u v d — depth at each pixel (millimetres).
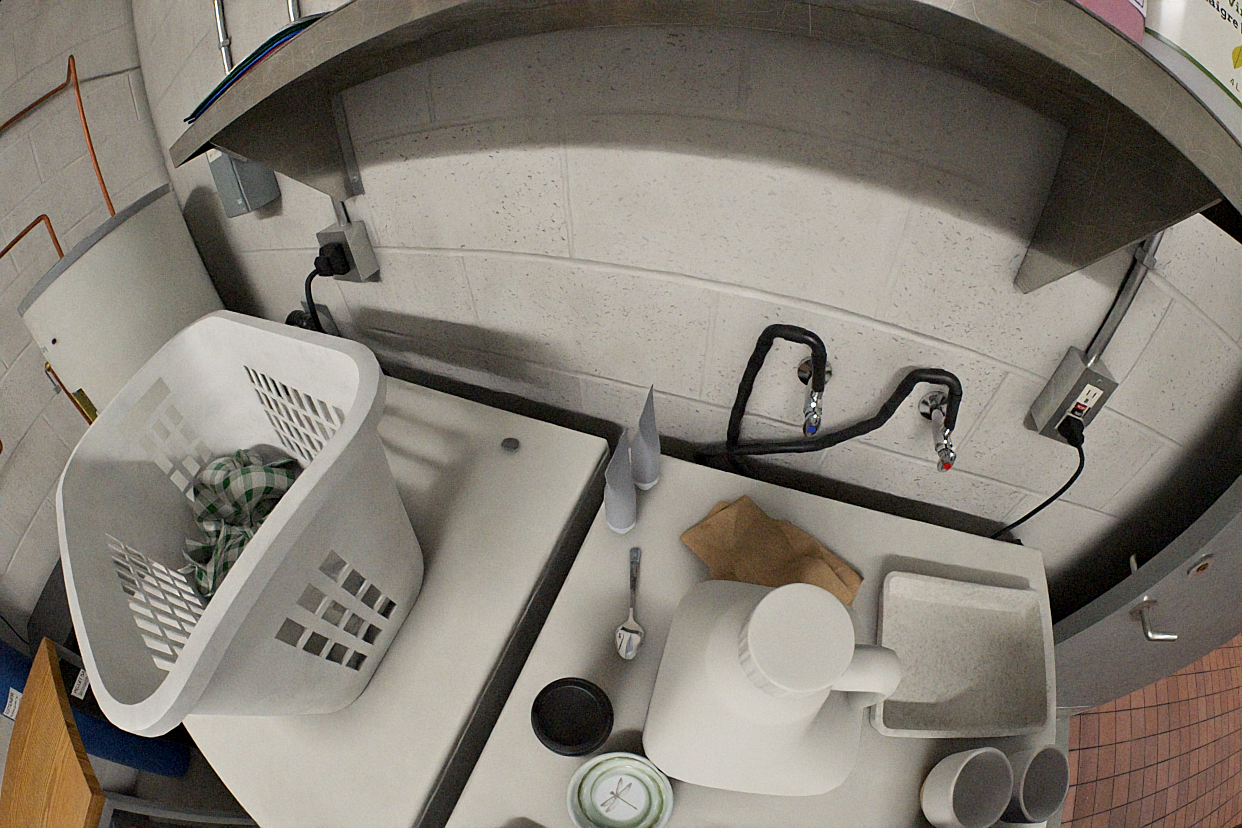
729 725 150
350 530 284
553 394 738
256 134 337
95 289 350
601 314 576
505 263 567
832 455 602
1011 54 149
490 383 783
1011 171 249
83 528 188
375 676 358
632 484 437
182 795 535
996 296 341
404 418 631
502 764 309
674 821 272
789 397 559
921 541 462
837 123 304
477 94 389
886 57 238
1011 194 264
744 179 381
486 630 408
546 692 277
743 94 317
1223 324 146
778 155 350
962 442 487
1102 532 448
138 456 338
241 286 933
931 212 321
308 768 265
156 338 540
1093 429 361
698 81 322
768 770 158
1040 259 266
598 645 401
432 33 325
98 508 246
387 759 295
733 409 552
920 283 377
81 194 363
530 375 724
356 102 424
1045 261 257
